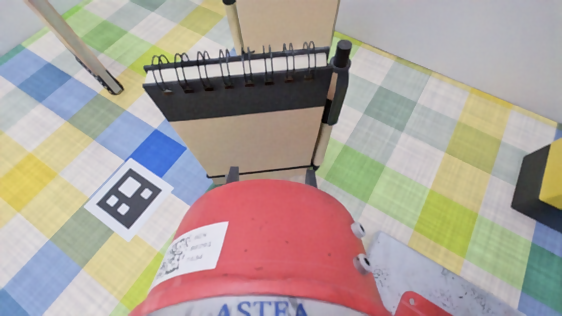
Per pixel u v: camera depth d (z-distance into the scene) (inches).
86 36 14.32
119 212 10.14
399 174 10.70
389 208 10.11
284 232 3.04
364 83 12.73
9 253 9.55
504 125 11.64
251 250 2.81
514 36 10.03
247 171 9.67
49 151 11.32
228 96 5.62
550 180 8.84
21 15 13.61
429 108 12.07
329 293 2.04
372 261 8.79
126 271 9.26
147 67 5.18
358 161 10.97
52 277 9.20
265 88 5.52
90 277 9.19
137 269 9.28
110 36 14.30
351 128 11.66
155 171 10.87
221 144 7.54
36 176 10.83
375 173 10.73
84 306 8.81
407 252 8.90
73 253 9.53
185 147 11.34
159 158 11.13
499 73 11.38
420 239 9.61
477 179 10.58
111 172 10.88
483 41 10.74
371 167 10.85
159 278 2.94
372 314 2.13
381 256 8.85
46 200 10.39
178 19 14.82
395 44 12.97
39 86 12.86
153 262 9.37
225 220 3.25
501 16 9.76
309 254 2.85
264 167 9.51
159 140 11.50
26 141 11.55
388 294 8.37
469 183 10.51
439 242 9.56
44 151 11.33
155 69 5.24
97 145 11.43
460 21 10.62
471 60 11.59
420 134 11.49
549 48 9.73
